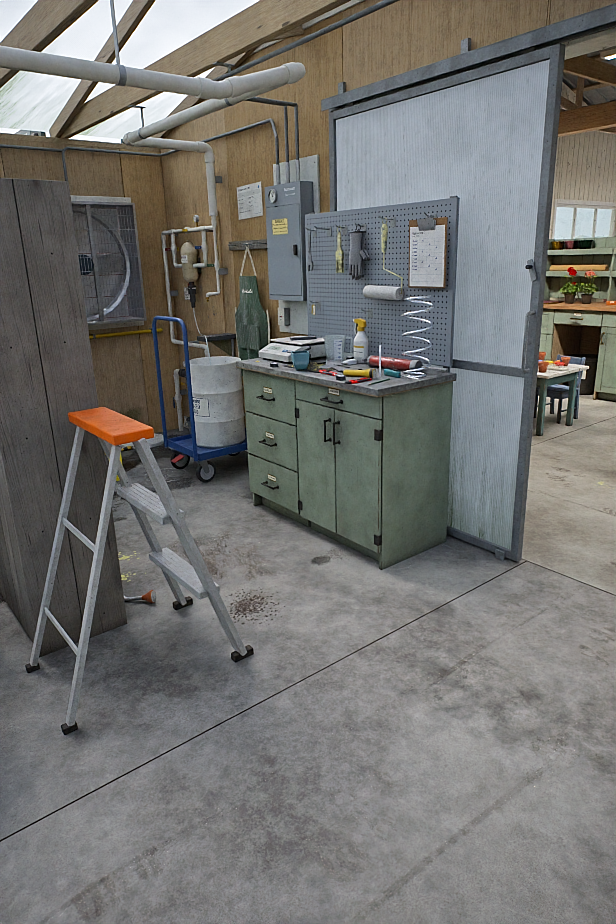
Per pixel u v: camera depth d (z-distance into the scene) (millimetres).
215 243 4516
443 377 2952
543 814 1683
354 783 1799
